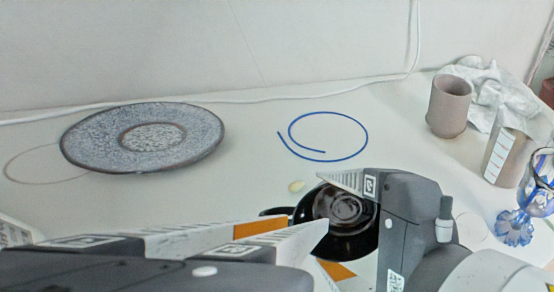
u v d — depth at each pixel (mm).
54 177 290
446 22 629
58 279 74
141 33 349
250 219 193
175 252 133
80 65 336
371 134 480
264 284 90
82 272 79
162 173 328
